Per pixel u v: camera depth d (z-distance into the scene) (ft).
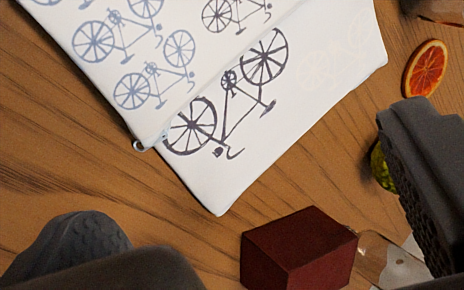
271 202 1.107
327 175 1.206
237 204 1.034
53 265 0.324
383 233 1.560
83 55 0.618
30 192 0.719
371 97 1.180
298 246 1.053
